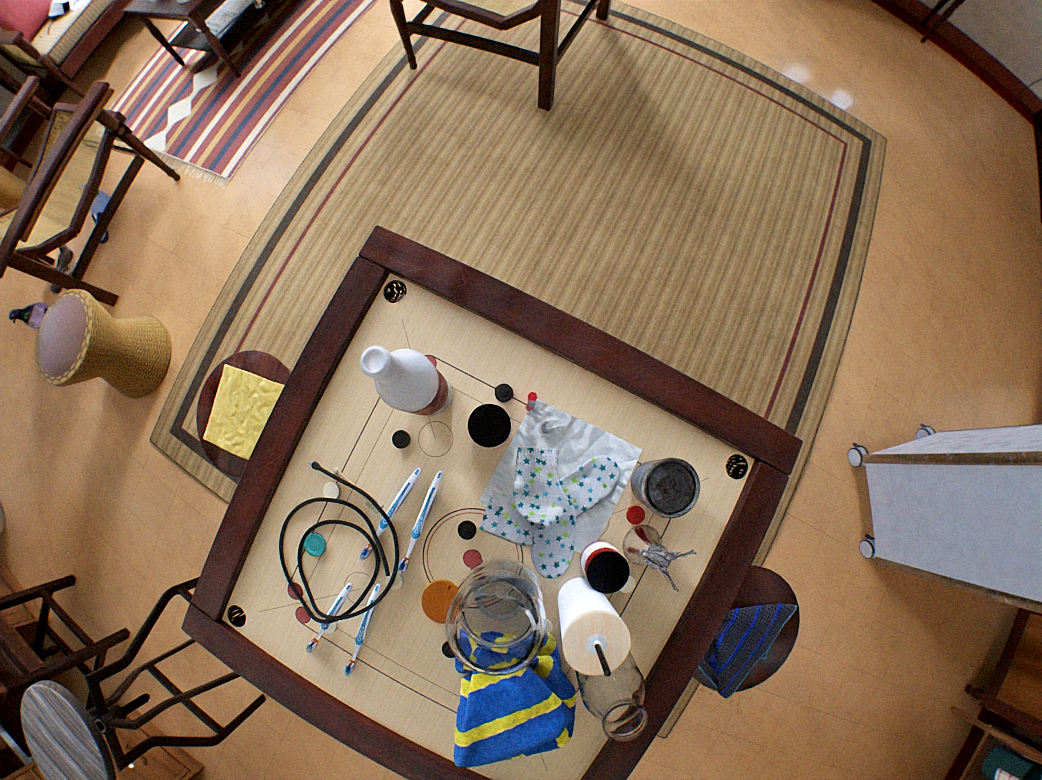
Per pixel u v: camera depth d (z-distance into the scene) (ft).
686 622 2.090
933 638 4.001
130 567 4.375
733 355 4.504
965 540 2.717
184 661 4.219
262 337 4.663
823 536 4.246
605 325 4.576
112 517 4.460
